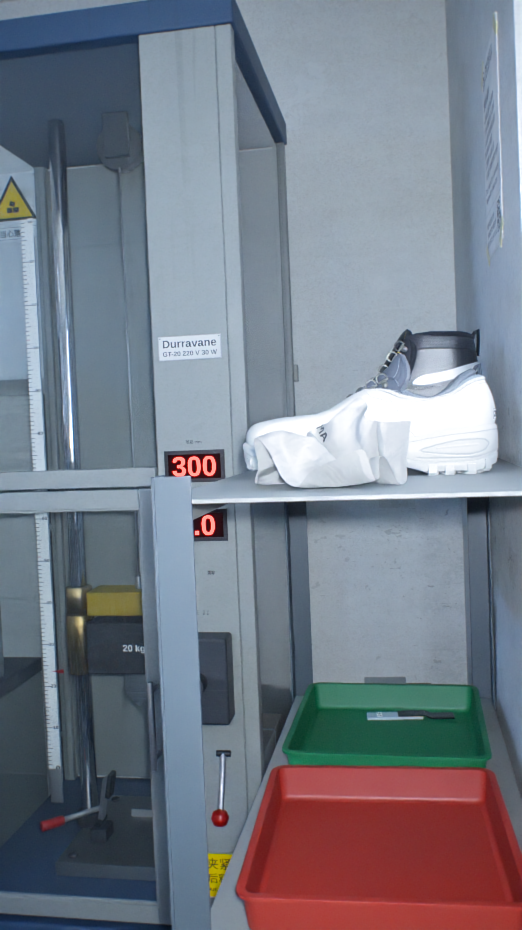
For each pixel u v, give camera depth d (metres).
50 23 1.559
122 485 1.581
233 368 1.535
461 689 1.387
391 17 2.178
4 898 1.664
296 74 2.226
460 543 2.210
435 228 2.183
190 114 1.527
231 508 1.547
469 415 0.877
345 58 2.202
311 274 2.244
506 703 1.283
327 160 2.223
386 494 0.683
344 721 1.360
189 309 1.544
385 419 0.896
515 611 1.135
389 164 2.196
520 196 0.955
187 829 0.721
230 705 1.522
